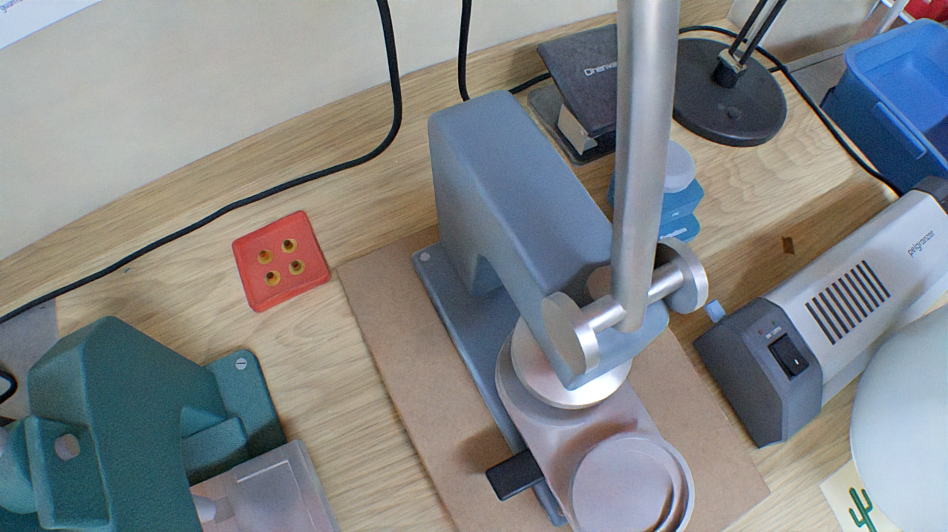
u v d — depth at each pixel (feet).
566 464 1.015
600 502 0.960
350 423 1.214
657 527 0.933
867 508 1.085
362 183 1.534
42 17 0.821
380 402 1.239
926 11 5.703
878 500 0.956
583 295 0.697
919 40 2.133
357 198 1.510
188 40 1.079
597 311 0.614
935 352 0.834
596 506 0.957
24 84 0.914
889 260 1.155
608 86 1.463
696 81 1.671
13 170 1.062
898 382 0.919
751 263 1.419
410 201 1.505
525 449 1.041
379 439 1.198
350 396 1.245
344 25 1.282
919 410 0.828
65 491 0.495
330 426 1.209
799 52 2.697
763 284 1.388
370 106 1.523
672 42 0.372
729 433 1.141
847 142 1.658
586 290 0.682
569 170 0.795
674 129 1.649
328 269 1.368
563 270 0.714
